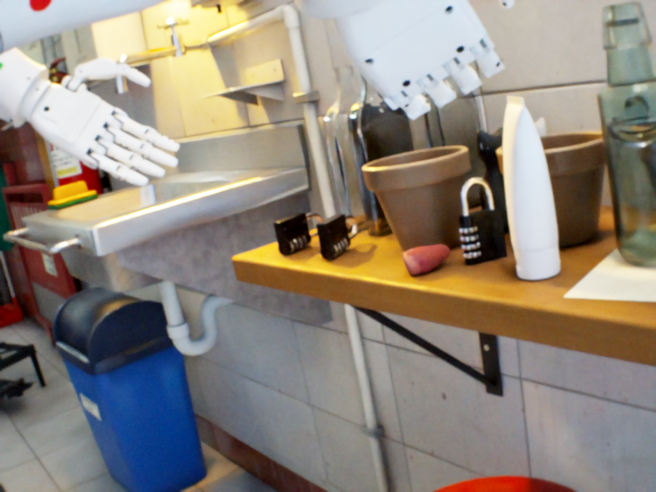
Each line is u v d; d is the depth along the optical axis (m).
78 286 2.912
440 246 0.680
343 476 1.514
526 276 0.589
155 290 2.120
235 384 1.836
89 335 1.707
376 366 1.286
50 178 2.805
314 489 1.649
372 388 1.318
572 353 0.907
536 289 0.565
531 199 0.564
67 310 1.932
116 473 1.955
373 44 0.400
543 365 0.956
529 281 0.588
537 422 0.994
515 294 0.564
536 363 0.966
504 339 1.004
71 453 2.255
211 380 1.966
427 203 0.712
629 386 0.843
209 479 1.947
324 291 0.763
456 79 0.465
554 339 0.523
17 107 0.758
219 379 1.915
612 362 0.856
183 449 1.897
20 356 2.865
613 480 0.902
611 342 0.479
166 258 1.144
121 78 1.309
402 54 0.412
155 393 1.826
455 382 1.119
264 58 1.286
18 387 2.653
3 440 2.445
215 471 1.988
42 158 2.833
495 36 0.859
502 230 0.666
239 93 1.313
